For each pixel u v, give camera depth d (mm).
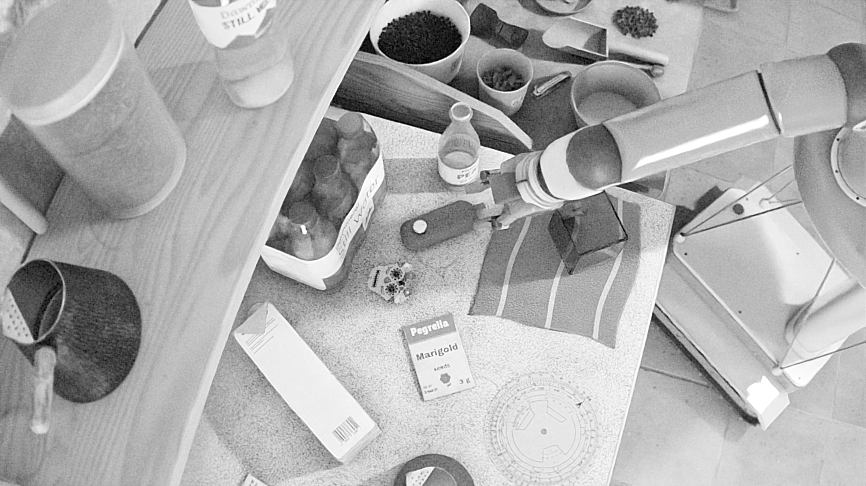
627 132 711
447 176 1013
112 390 458
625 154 721
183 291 496
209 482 871
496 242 1035
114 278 474
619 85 1178
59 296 475
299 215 784
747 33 2397
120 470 446
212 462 881
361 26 591
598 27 1193
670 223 1090
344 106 1187
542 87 1168
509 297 1014
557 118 1165
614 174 738
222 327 494
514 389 975
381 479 913
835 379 2028
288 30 580
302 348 880
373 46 1057
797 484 1912
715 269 1832
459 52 1093
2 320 376
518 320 1005
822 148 1112
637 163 718
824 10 2511
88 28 358
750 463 1913
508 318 1007
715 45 2352
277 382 861
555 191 795
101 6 365
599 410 985
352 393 942
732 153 2216
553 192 798
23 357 455
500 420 959
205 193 523
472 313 998
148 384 470
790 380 1780
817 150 1113
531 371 988
